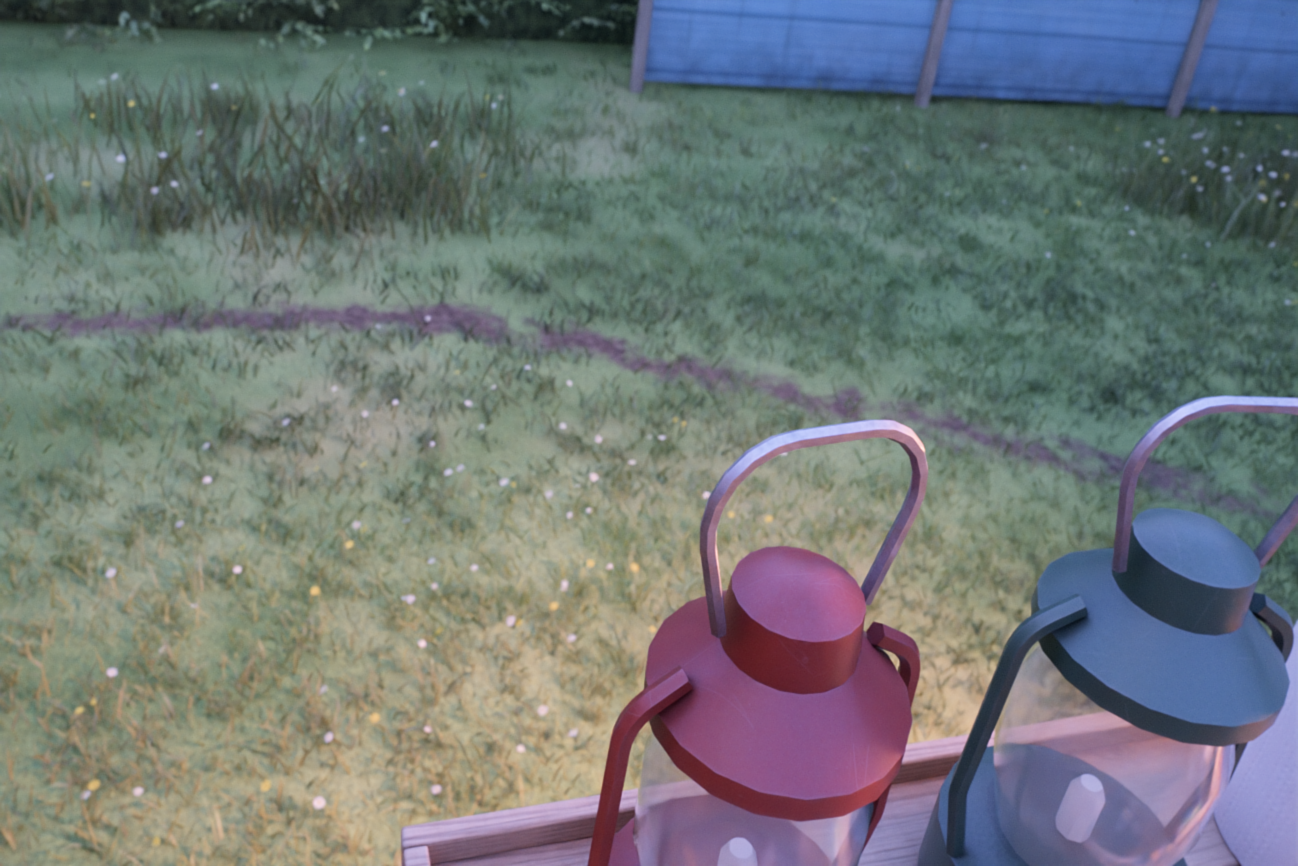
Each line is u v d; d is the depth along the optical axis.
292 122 6.186
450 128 6.741
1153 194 7.074
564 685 3.065
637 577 3.467
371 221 5.390
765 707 0.363
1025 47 8.681
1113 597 0.430
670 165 6.825
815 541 3.706
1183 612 0.411
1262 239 6.852
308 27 8.205
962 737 0.607
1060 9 8.613
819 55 8.350
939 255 5.978
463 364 4.496
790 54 8.291
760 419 4.378
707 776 0.362
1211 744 0.408
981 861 0.490
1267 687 0.415
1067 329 5.397
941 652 3.326
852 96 8.355
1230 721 0.403
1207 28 8.832
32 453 3.652
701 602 0.416
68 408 3.940
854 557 3.639
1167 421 0.390
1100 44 8.835
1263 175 7.688
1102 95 9.071
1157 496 4.214
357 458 3.861
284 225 5.339
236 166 5.967
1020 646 0.434
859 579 3.621
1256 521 4.131
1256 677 0.413
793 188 6.729
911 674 0.419
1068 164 7.644
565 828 0.536
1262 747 0.563
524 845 0.534
